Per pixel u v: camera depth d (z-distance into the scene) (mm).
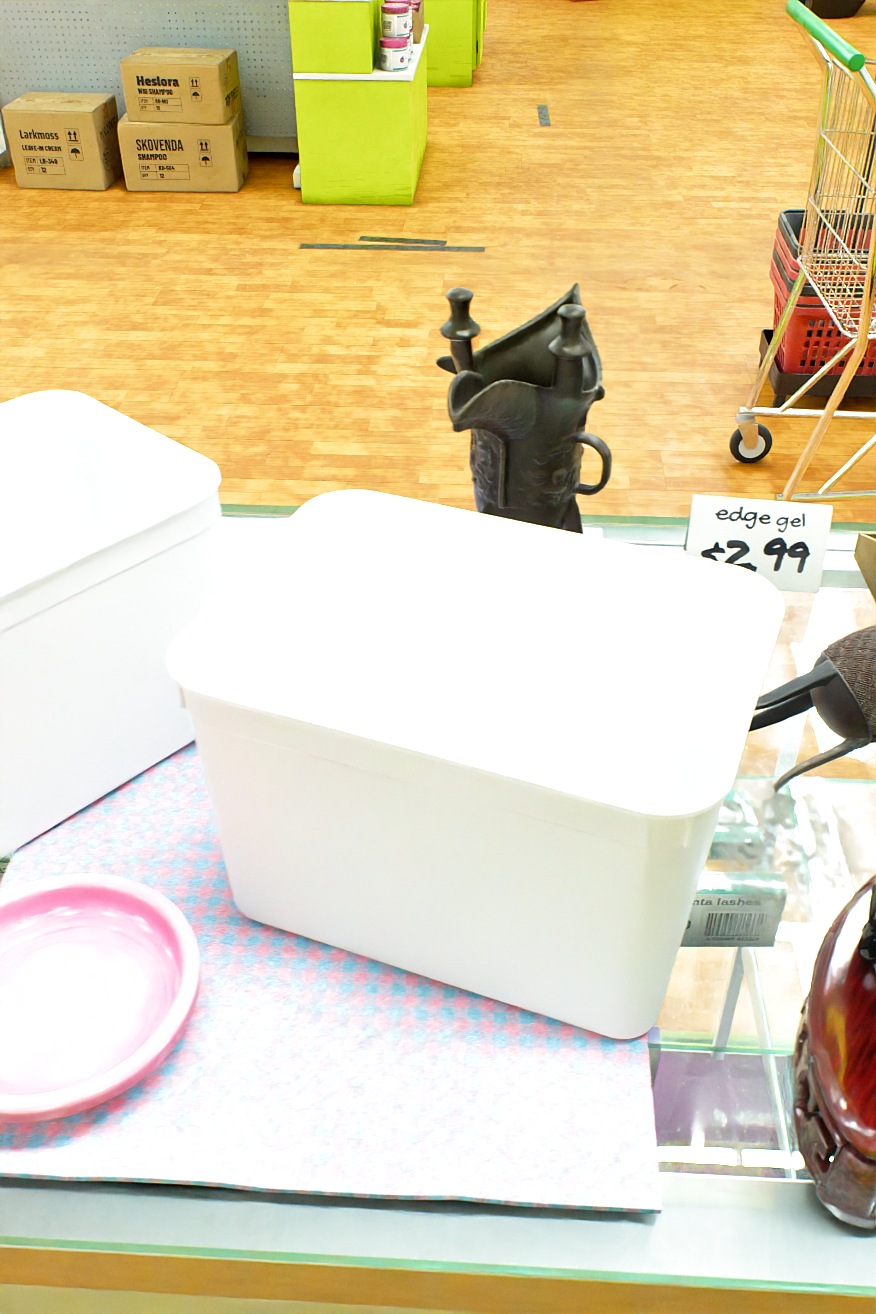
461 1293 476
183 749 682
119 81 4602
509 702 638
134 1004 537
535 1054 528
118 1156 489
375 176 4350
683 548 849
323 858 527
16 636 557
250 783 512
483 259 3975
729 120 5321
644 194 4508
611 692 609
